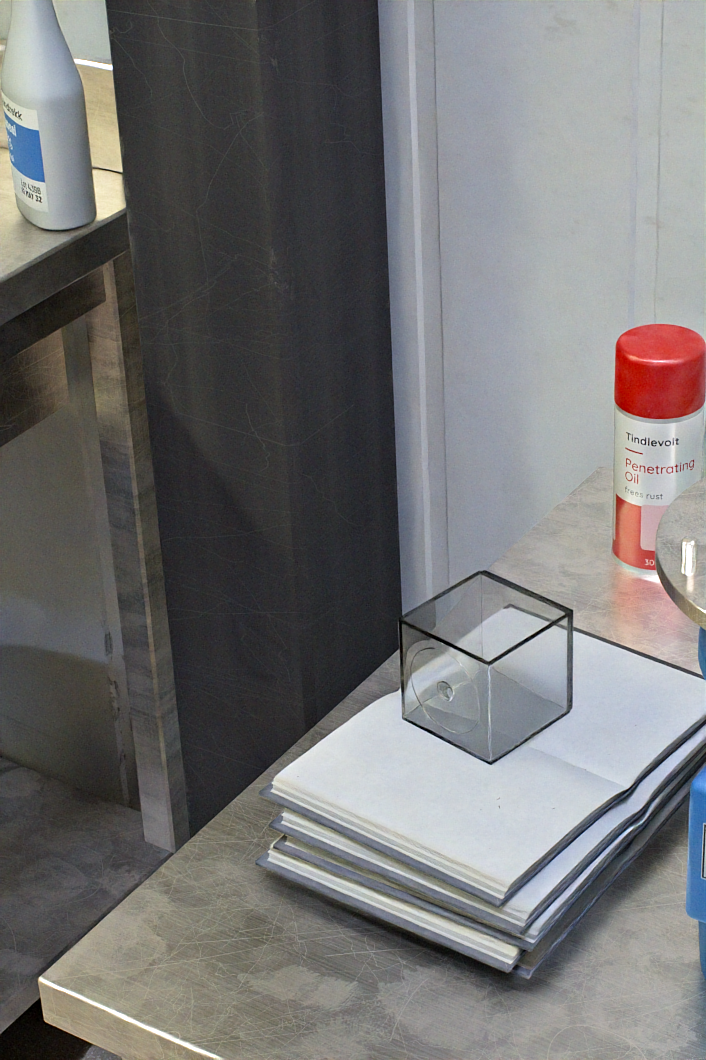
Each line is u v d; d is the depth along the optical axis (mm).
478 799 1383
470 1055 1264
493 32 1785
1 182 2034
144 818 2356
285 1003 1307
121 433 2111
